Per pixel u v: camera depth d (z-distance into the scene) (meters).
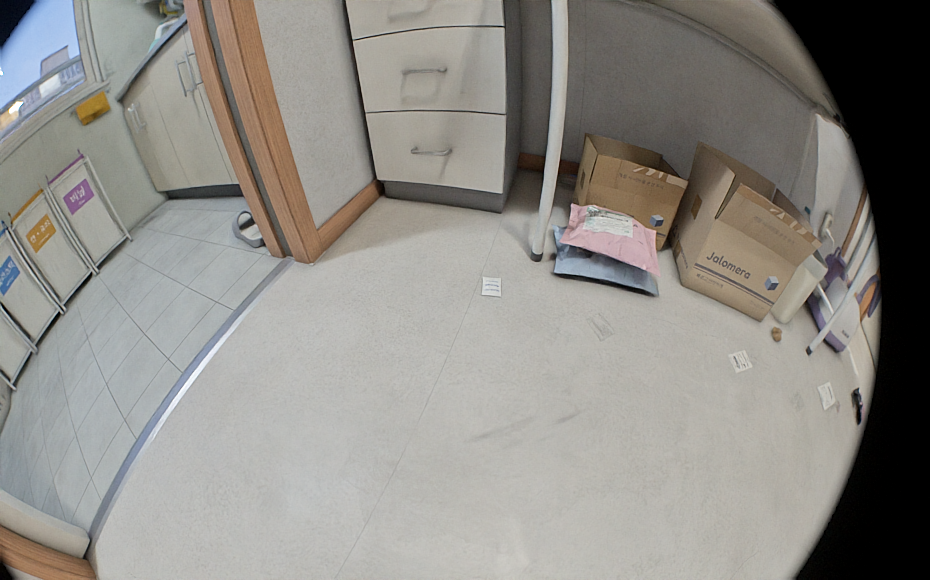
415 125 0.670
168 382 0.513
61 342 0.677
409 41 0.503
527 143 0.931
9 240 0.432
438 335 0.532
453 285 0.614
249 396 0.481
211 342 0.577
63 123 0.605
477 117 0.591
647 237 0.501
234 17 0.287
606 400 0.395
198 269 0.803
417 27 0.469
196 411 0.462
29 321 0.613
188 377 0.515
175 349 0.579
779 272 0.291
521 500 0.323
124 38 0.665
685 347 0.419
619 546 0.236
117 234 1.083
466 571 0.267
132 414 0.455
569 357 0.462
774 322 0.371
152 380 0.519
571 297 0.553
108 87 0.775
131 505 0.310
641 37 0.436
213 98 0.439
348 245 0.760
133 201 1.279
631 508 0.269
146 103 0.850
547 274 0.606
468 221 0.775
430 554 0.290
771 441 0.208
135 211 1.315
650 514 0.251
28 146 0.433
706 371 0.371
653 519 0.244
